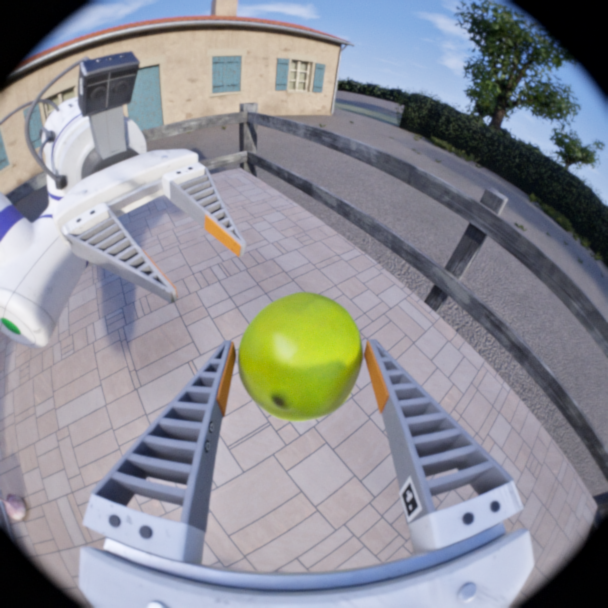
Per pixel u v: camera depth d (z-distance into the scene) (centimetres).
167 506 26.9
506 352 159.2
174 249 63.9
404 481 6.9
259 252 65.4
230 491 30.4
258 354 10.7
